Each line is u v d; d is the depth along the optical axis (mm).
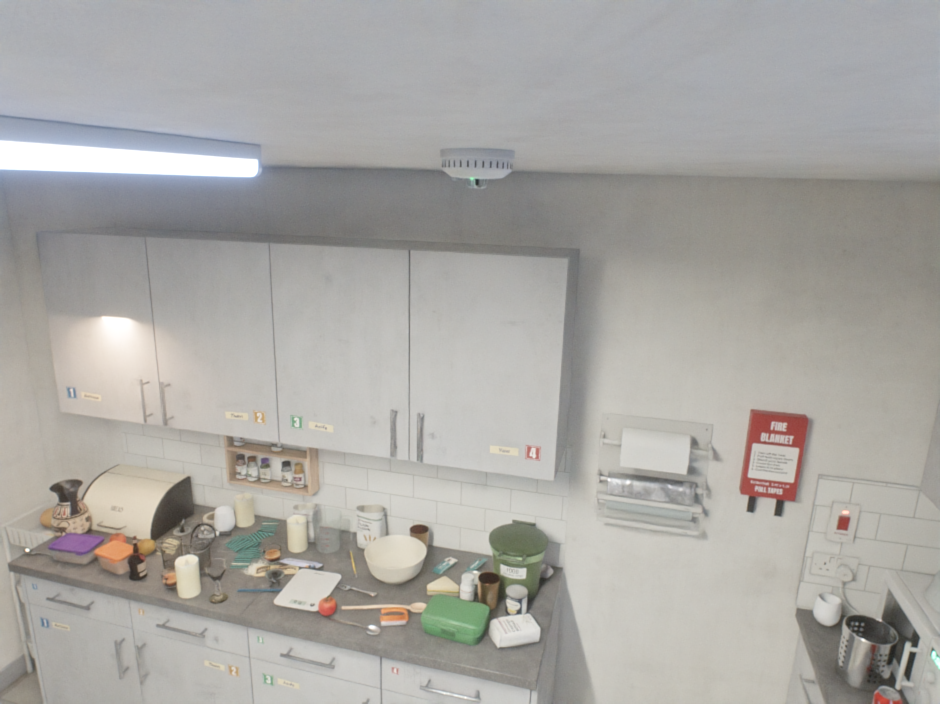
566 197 2185
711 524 2321
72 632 2482
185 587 2246
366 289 2099
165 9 213
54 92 424
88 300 2410
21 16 225
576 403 2347
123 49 280
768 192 2018
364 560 2521
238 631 2246
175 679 2390
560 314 1951
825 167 1210
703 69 294
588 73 314
